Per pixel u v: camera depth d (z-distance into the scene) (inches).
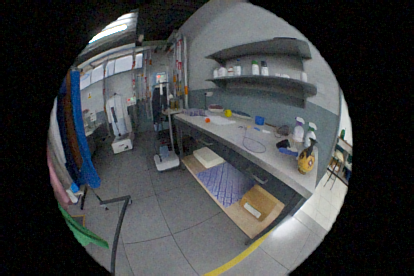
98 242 5.66
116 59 71.01
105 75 74.53
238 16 17.36
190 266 18.58
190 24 48.31
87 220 20.32
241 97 45.62
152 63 103.59
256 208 27.06
